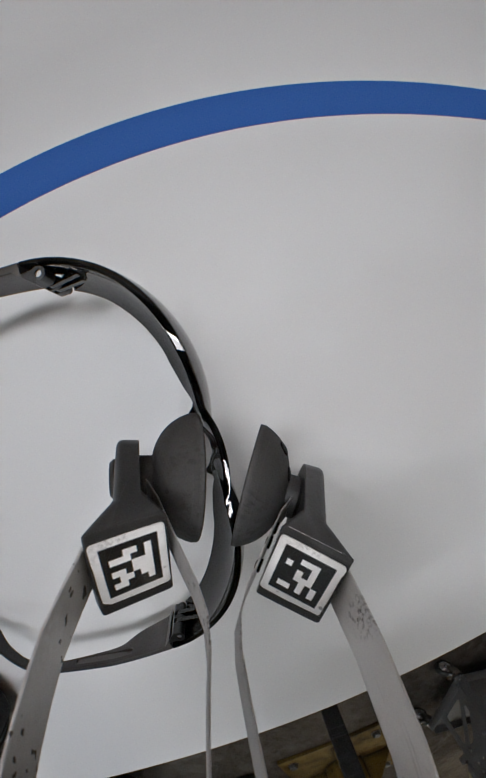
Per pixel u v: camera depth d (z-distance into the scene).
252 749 0.054
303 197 0.092
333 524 0.162
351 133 0.081
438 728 1.533
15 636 0.140
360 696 1.423
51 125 0.055
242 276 0.102
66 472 0.116
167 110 0.064
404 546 0.180
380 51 0.064
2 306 0.080
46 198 0.068
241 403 0.125
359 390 0.135
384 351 0.129
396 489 0.162
